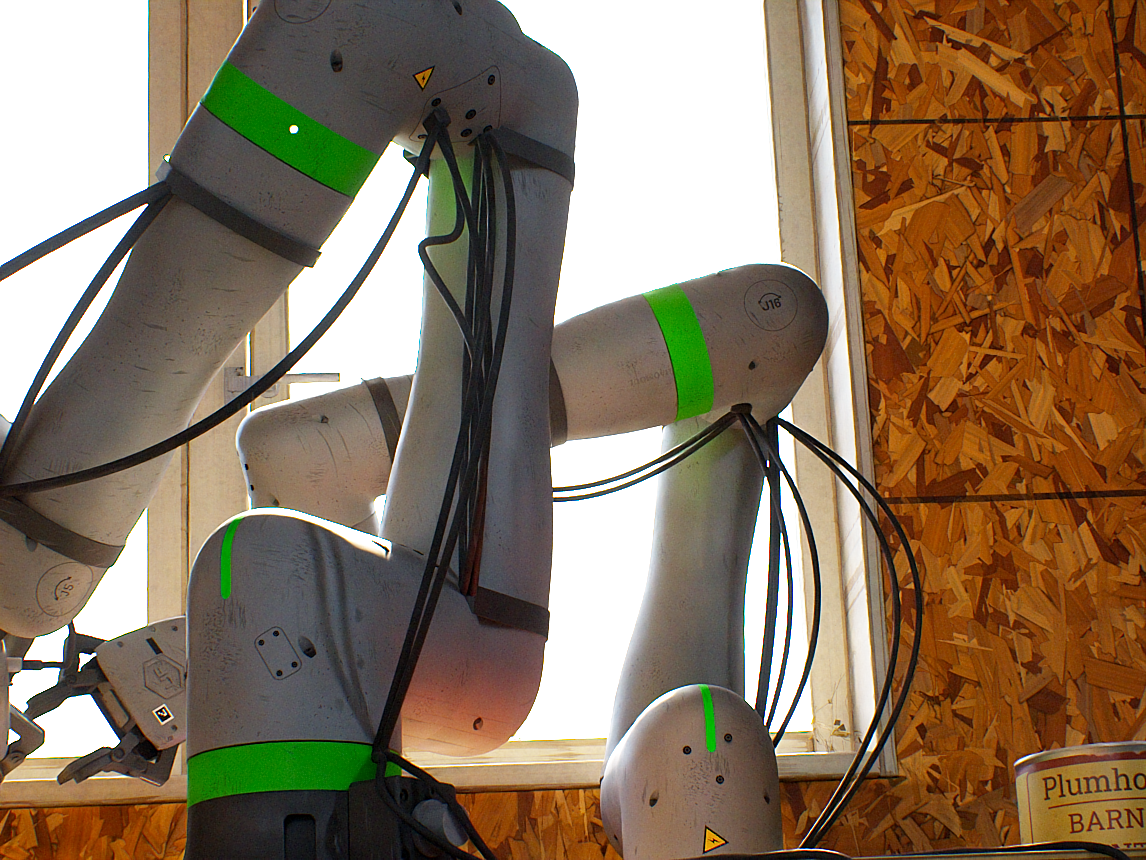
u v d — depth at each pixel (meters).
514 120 1.953
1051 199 2.868
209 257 1.840
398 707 1.706
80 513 1.869
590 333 2.435
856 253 2.834
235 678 1.712
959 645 2.723
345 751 1.703
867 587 2.731
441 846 1.650
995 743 2.696
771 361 2.460
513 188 1.956
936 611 2.732
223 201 1.828
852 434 2.786
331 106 1.822
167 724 2.269
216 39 2.992
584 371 2.423
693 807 2.309
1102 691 2.717
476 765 2.653
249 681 1.707
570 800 2.659
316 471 2.377
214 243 1.837
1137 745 2.381
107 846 2.625
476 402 1.863
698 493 2.603
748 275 2.471
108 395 1.861
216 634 1.728
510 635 1.886
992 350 2.816
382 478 2.401
